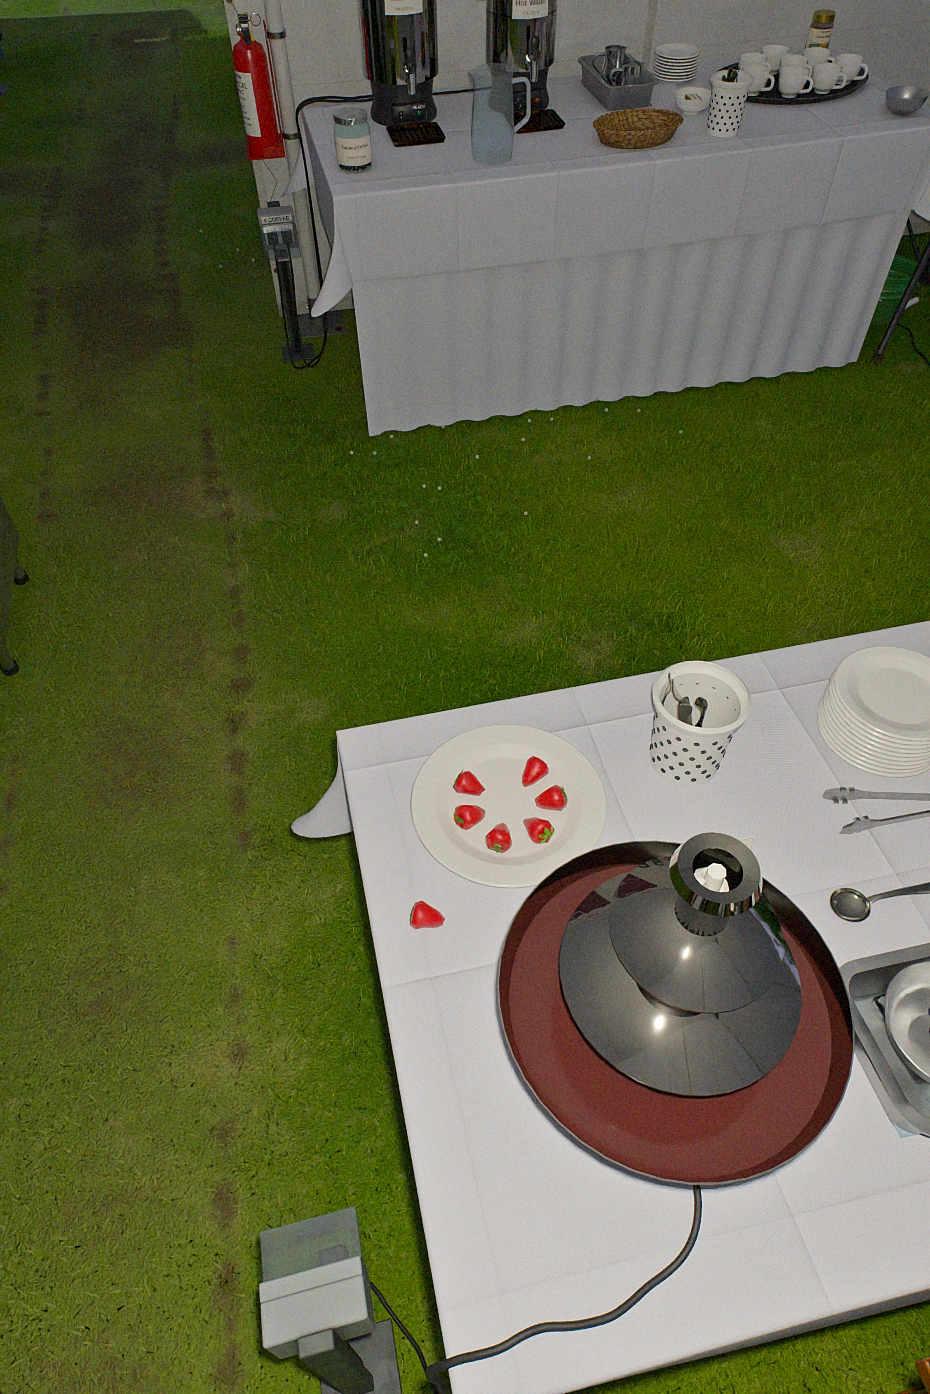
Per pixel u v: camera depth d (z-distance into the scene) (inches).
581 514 109.83
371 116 111.89
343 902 76.39
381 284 106.27
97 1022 70.16
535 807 46.12
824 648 53.42
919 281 135.40
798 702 50.76
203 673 93.70
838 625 96.84
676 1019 29.63
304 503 112.03
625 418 123.09
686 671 45.90
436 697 91.06
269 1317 40.98
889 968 38.28
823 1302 32.73
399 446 119.67
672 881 26.59
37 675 93.85
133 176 179.58
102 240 161.10
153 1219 61.48
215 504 112.12
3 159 185.30
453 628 97.46
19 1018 70.51
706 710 43.92
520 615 98.61
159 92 211.06
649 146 104.43
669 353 121.88
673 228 108.36
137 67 222.64
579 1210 34.62
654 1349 31.90
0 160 184.43
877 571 102.27
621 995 30.30
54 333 139.20
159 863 79.14
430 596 100.79
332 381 130.34
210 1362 56.49
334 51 117.70
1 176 179.69
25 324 141.84
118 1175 63.24
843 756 47.46
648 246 109.26
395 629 96.97
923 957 38.27
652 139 103.83
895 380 127.83
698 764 45.34
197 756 86.65
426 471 116.00
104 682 93.08
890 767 46.21
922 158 109.62
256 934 74.30
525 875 43.01
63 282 150.88
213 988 71.73
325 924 75.11
